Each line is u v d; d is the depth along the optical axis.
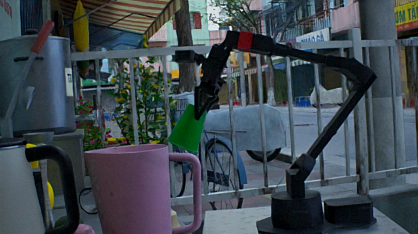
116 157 0.747
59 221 0.885
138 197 0.752
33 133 1.339
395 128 2.285
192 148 1.187
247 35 1.179
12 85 1.474
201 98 1.244
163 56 2.010
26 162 0.765
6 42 1.472
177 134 1.185
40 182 1.113
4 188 0.719
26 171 0.760
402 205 2.251
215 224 1.311
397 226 1.139
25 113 1.475
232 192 2.092
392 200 2.234
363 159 2.230
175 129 1.195
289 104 2.150
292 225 1.169
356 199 1.233
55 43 1.518
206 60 1.201
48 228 0.923
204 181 2.067
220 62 1.198
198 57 1.216
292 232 1.148
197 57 1.216
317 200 1.188
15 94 1.283
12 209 0.723
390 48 2.267
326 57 1.191
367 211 1.186
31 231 0.744
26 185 0.753
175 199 2.034
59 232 0.780
